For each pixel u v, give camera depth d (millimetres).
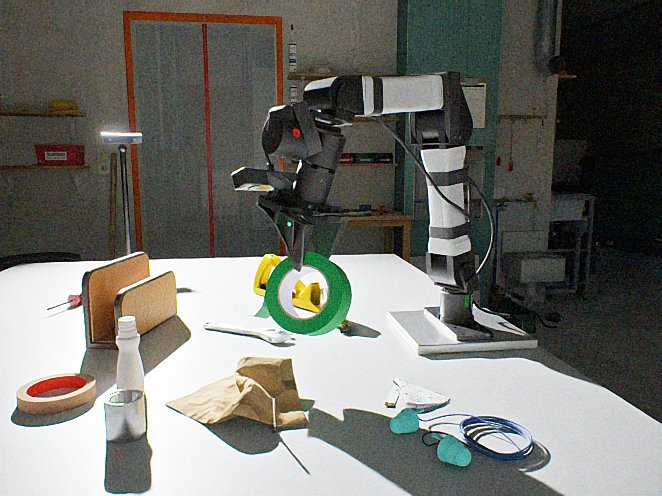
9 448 624
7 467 585
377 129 3822
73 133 3541
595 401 746
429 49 3519
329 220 808
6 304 1273
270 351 948
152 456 606
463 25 3526
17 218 3579
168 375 840
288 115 740
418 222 3688
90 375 794
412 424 645
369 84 802
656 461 594
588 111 10226
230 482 556
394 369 864
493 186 3724
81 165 3500
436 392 771
